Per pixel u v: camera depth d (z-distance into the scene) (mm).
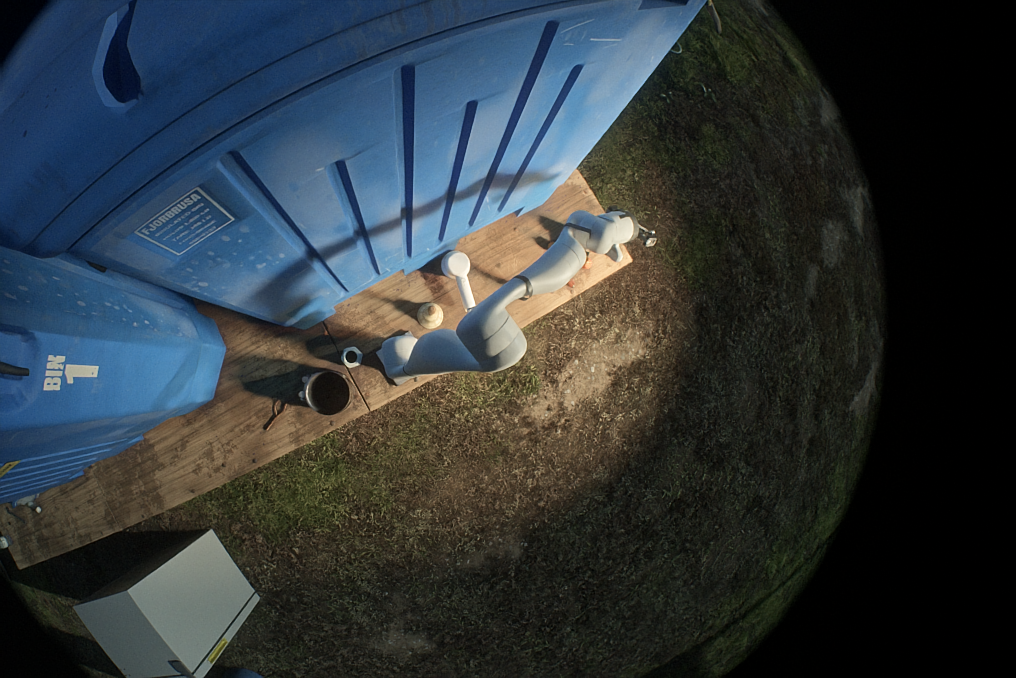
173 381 1076
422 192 760
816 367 1960
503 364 717
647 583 1844
